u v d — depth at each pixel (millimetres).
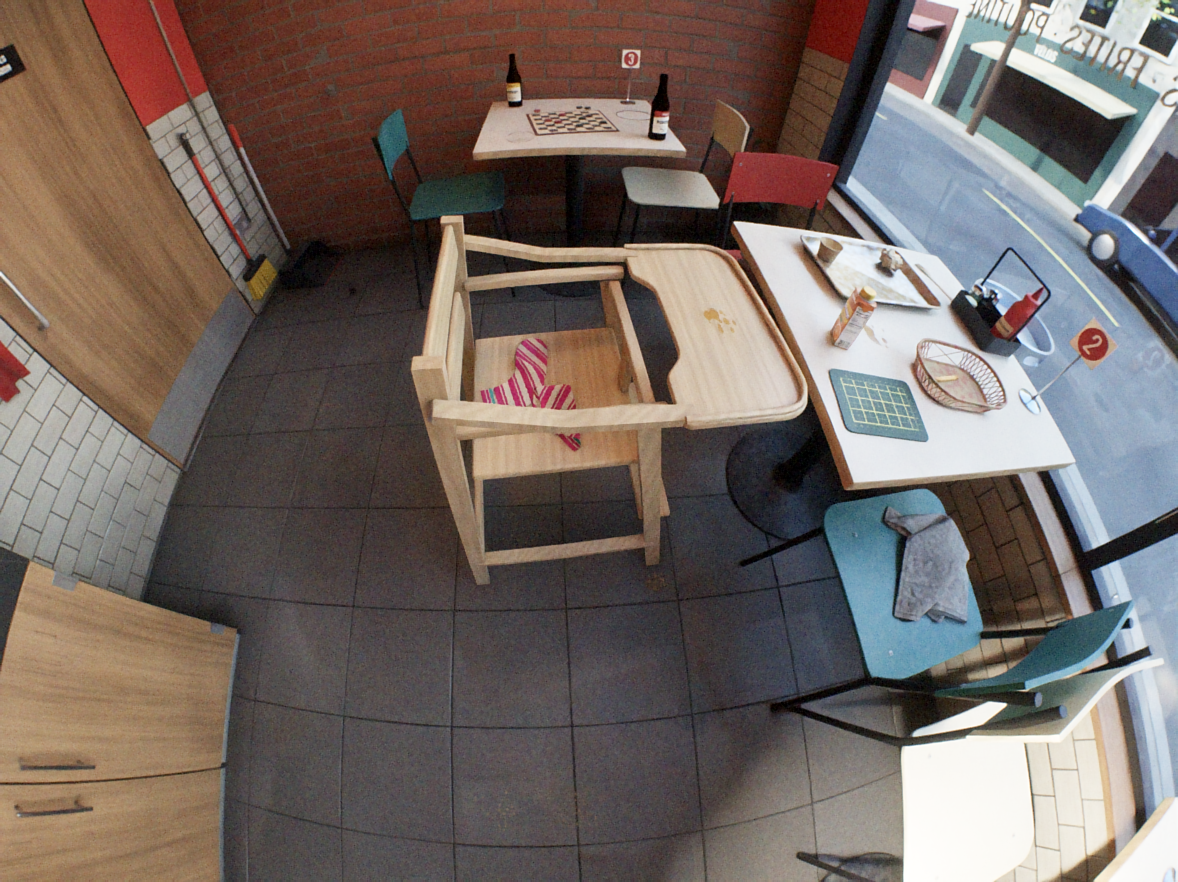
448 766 877
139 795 473
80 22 438
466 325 871
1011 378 644
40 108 452
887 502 799
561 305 1790
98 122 680
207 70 1065
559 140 1158
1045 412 596
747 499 1284
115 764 449
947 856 390
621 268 783
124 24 600
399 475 1337
